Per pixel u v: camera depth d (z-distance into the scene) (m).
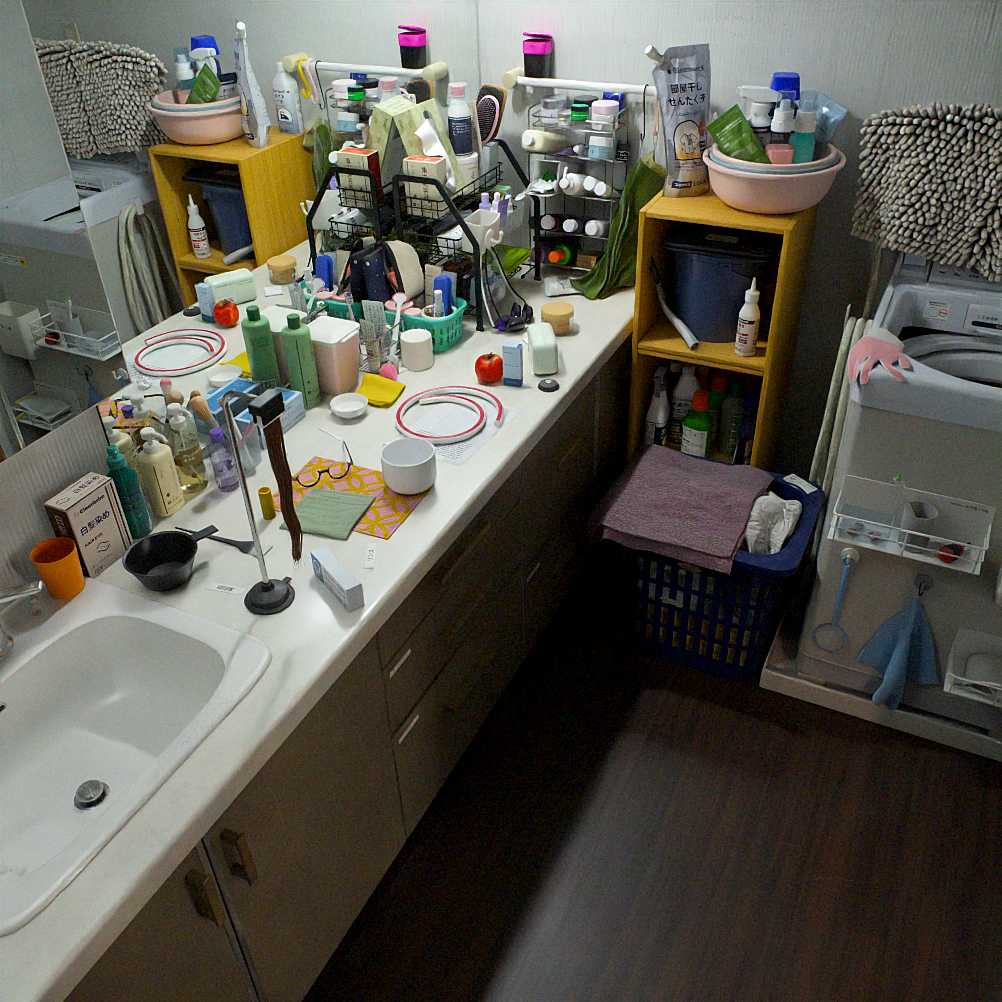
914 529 1.940
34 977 1.083
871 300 2.364
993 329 2.158
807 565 2.801
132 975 1.267
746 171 2.104
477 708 2.214
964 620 2.094
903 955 1.856
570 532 2.533
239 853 1.371
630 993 1.814
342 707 1.617
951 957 1.850
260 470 1.926
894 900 1.950
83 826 1.418
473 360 2.288
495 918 1.947
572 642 2.592
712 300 2.346
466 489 1.847
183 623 1.548
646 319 2.454
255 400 1.330
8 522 1.572
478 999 1.815
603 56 2.425
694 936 1.902
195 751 1.342
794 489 2.391
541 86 2.476
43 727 1.536
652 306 2.475
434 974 1.857
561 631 2.628
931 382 1.842
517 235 2.818
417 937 1.920
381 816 1.871
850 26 2.144
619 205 2.514
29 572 1.635
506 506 2.073
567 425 2.306
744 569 2.170
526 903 1.972
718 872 2.015
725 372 2.734
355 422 2.069
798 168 2.081
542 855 2.062
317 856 1.666
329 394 2.169
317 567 1.624
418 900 1.986
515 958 1.878
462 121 2.339
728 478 2.339
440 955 1.888
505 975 1.851
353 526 1.752
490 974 1.853
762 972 1.839
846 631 2.254
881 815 2.115
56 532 1.623
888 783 2.184
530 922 1.938
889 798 2.151
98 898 1.161
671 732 2.326
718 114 2.375
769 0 2.189
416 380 2.216
